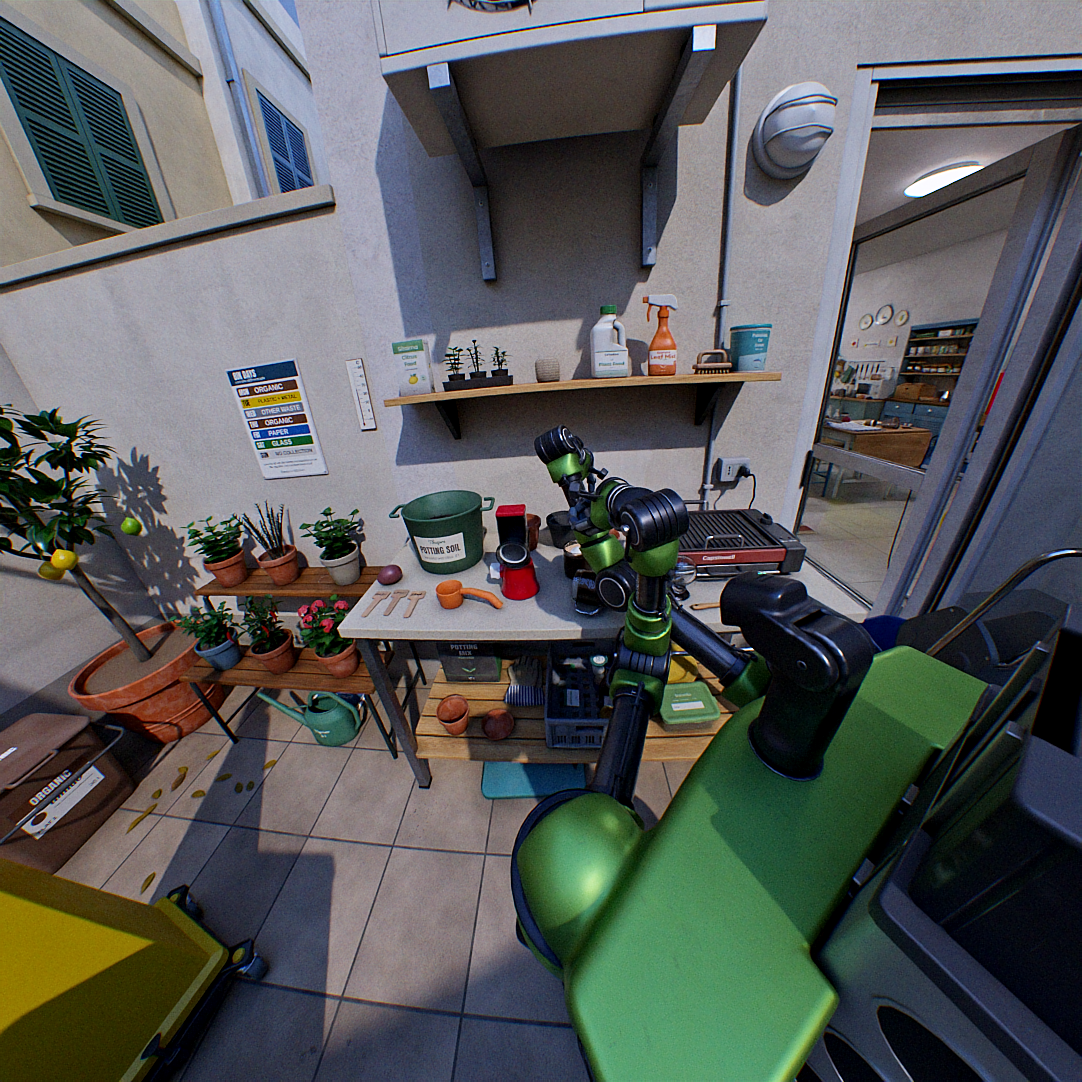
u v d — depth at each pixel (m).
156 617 1.655
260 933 0.836
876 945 0.150
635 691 0.540
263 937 0.829
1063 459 1.052
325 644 1.133
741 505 1.218
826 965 0.180
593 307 0.997
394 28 0.520
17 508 1.042
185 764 1.300
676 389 1.075
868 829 0.238
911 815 0.217
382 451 1.226
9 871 0.519
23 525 0.967
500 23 0.511
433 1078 0.619
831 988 0.172
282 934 0.835
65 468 1.062
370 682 1.173
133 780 1.238
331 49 0.771
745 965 0.185
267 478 1.295
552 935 0.236
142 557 1.527
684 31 0.503
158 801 1.164
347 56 0.776
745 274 0.926
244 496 1.343
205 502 1.369
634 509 0.432
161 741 1.377
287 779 1.242
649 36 0.511
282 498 1.334
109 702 1.177
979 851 0.119
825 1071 0.195
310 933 0.837
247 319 1.062
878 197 2.497
